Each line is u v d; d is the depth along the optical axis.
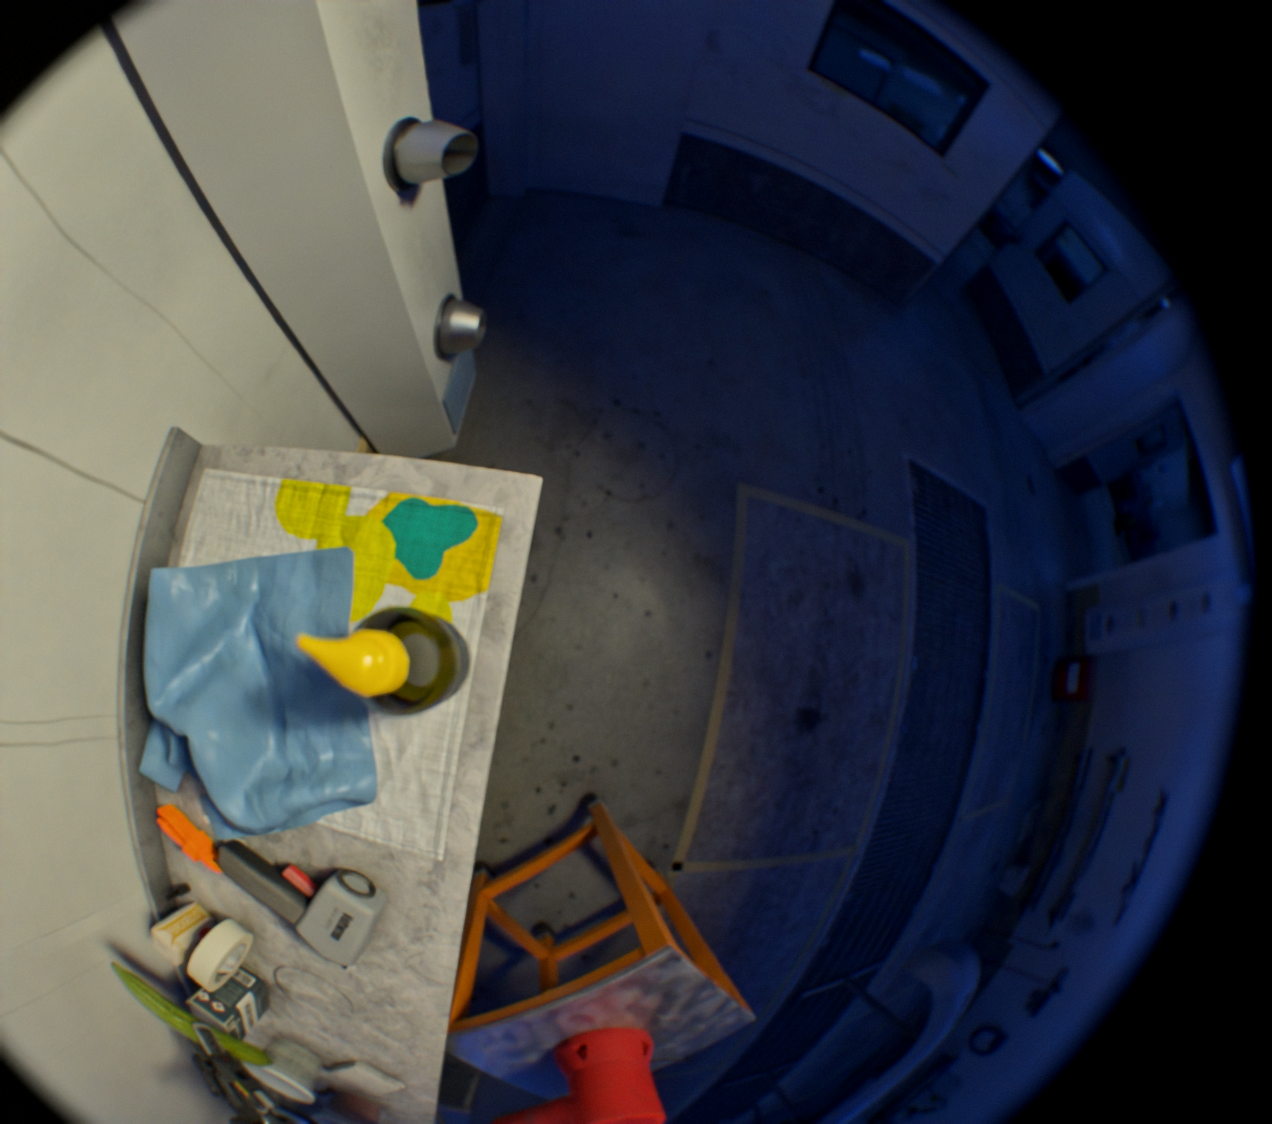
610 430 1.342
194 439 0.348
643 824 1.194
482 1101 0.937
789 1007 1.042
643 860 0.985
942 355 1.487
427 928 0.310
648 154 1.179
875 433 1.377
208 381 0.366
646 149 1.149
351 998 0.290
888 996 0.975
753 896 1.152
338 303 0.465
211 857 0.291
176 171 0.126
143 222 0.139
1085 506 1.477
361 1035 0.278
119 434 0.252
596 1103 0.226
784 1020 1.038
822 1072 0.846
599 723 1.233
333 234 0.345
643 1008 0.406
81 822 0.189
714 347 1.397
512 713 1.234
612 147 1.180
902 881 1.136
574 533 1.299
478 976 1.104
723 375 1.381
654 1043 0.390
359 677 0.180
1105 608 0.766
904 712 1.306
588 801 1.146
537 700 1.239
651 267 1.448
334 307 0.469
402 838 0.322
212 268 0.281
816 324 1.442
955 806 1.191
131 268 0.165
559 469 1.323
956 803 1.202
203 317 0.310
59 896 0.100
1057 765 1.038
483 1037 0.393
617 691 1.245
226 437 0.435
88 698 0.243
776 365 1.397
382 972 0.299
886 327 1.476
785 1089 0.843
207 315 0.315
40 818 0.125
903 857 1.151
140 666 0.310
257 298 0.388
